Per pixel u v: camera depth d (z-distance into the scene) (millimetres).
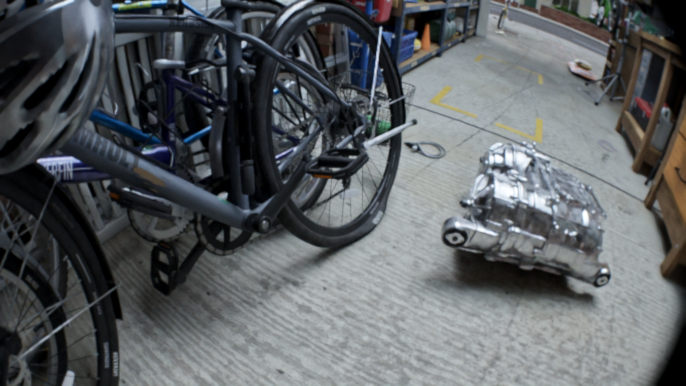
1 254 452
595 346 701
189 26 566
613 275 909
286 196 726
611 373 613
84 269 548
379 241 1072
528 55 3716
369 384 701
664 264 867
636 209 1223
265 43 680
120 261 949
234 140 690
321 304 883
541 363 697
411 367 733
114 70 888
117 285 618
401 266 991
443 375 709
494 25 5683
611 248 1020
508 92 2317
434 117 1816
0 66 167
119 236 1033
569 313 813
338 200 1225
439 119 1800
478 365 722
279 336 801
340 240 998
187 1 946
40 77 200
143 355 716
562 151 1629
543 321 804
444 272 971
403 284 938
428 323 833
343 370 731
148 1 772
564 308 830
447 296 901
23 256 506
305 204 1141
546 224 812
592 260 790
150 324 791
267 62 723
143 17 487
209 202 640
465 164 1448
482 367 716
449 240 884
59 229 491
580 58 4715
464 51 3249
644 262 939
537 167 981
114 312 647
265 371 722
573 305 834
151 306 836
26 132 230
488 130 1742
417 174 1370
